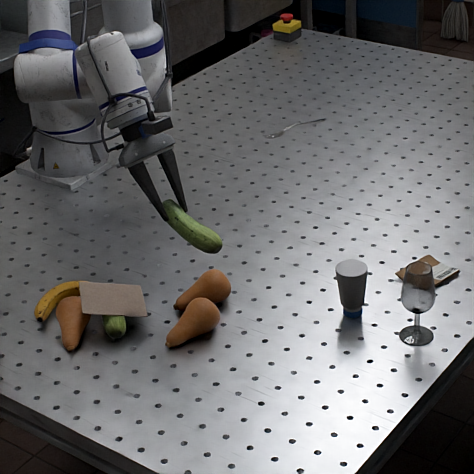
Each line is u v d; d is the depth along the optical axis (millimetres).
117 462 1725
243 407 1791
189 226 1949
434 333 1947
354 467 1649
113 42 1915
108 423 1772
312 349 1924
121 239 2311
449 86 2972
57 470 2955
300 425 1743
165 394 1832
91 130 2560
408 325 1974
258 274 2157
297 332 1973
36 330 2023
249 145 2698
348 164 2581
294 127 2781
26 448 3042
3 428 3125
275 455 1683
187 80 3114
